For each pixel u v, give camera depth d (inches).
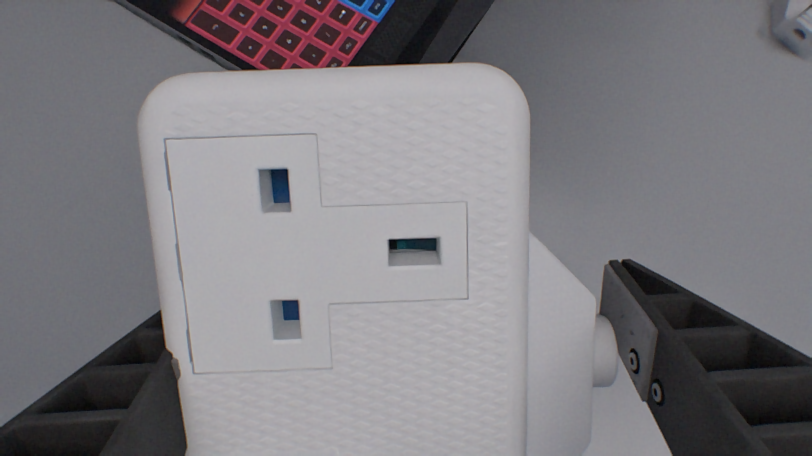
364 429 4.14
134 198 15.66
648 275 4.59
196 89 3.63
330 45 15.40
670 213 14.44
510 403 4.12
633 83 15.31
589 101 15.29
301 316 3.97
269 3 15.84
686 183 14.58
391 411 4.11
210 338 3.99
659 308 4.26
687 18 15.61
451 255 3.89
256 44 15.59
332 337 3.98
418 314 3.96
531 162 15.02
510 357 4.04
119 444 3.25
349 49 15.33
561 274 4.23
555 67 15.58
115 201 15.68
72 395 3.81
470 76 3.65
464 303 3.94
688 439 3.60
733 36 15.39
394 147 3.70
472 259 3.87
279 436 4.14
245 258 3.87
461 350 4.02
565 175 14.87
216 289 3.91
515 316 3.99
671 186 14.59
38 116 16.47
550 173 14.92
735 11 15.55
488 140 3.70
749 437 2.97
